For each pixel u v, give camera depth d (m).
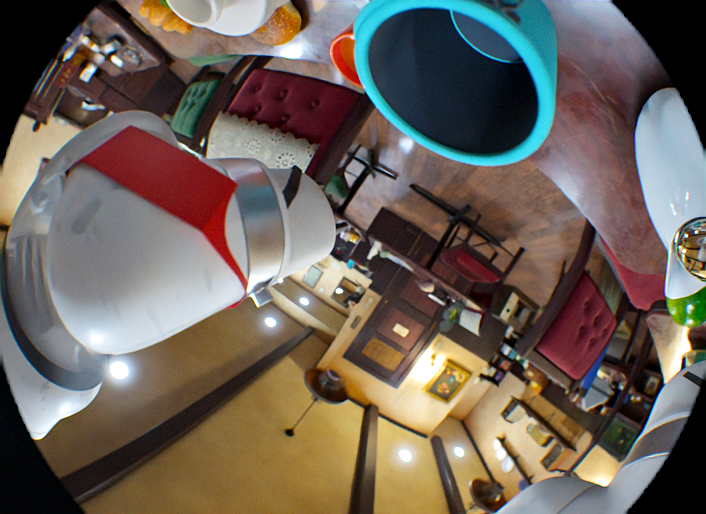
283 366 2.729
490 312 1.467
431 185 1.600
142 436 0.628
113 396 0.713
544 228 1.051
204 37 0.174
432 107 0.096
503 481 1.682
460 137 0.093
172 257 0.053
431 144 0.097
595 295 0.403
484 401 3.560
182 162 0.060
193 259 0.060
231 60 0.615
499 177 0.993
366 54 0.061
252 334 2.971
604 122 0.064
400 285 2.853
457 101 0.096
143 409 0.866
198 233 0.061
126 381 0.920
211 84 0.594
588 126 0.081
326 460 1.558
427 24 0.071
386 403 2.789
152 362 1.302
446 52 0.091
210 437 1.116
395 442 2.299
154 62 0.269
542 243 1.195
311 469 1.370
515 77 0.081
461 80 0.096
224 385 1.622
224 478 0.854
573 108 0.081
